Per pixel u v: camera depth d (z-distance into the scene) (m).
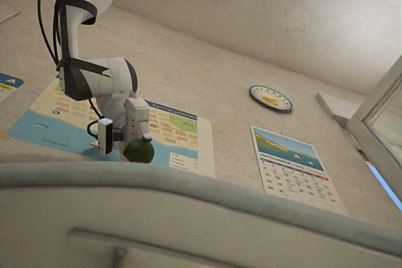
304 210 0.405
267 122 1.555
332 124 1.809
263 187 1.124
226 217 0.389
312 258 0.425
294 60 2.350
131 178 0.370
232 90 1.725
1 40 1.319
